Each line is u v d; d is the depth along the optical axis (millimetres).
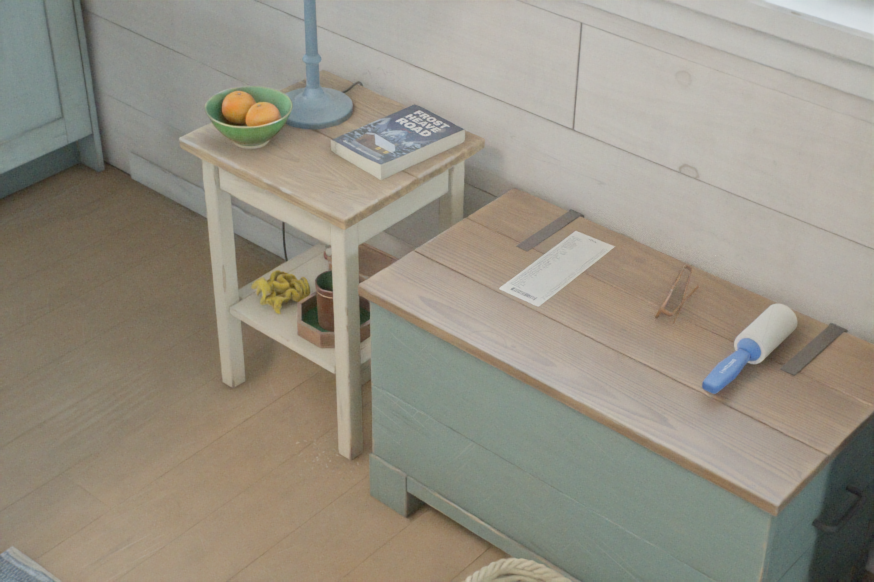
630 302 2336
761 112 2250
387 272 2399
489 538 2449
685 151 2379
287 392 2875
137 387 2885
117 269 3215
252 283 2828
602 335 2264
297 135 2589
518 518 2382
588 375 2183
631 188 2488
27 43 3256
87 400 2852
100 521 2585
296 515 2598
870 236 2219
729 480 2003
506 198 2589
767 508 1978
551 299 2341
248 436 2768
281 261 3246
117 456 2721
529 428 2262
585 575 2330
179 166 3381
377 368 2461
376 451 2572
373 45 2762
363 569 2494
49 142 3398
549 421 2223
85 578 2476
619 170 2488
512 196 2595
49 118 3381
